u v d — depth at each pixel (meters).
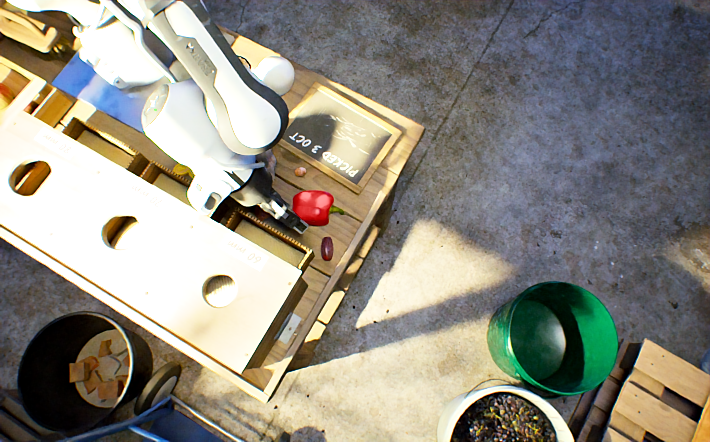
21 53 1.154
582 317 1.578
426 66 2.047
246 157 0.762
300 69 1.133
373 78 2.033
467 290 1.778
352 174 1.049
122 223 1.014
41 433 1.550
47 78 1.133
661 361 1.443
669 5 2.125
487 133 1.956
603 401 1.532
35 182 1.027
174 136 0.674
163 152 1.076
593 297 1.445
